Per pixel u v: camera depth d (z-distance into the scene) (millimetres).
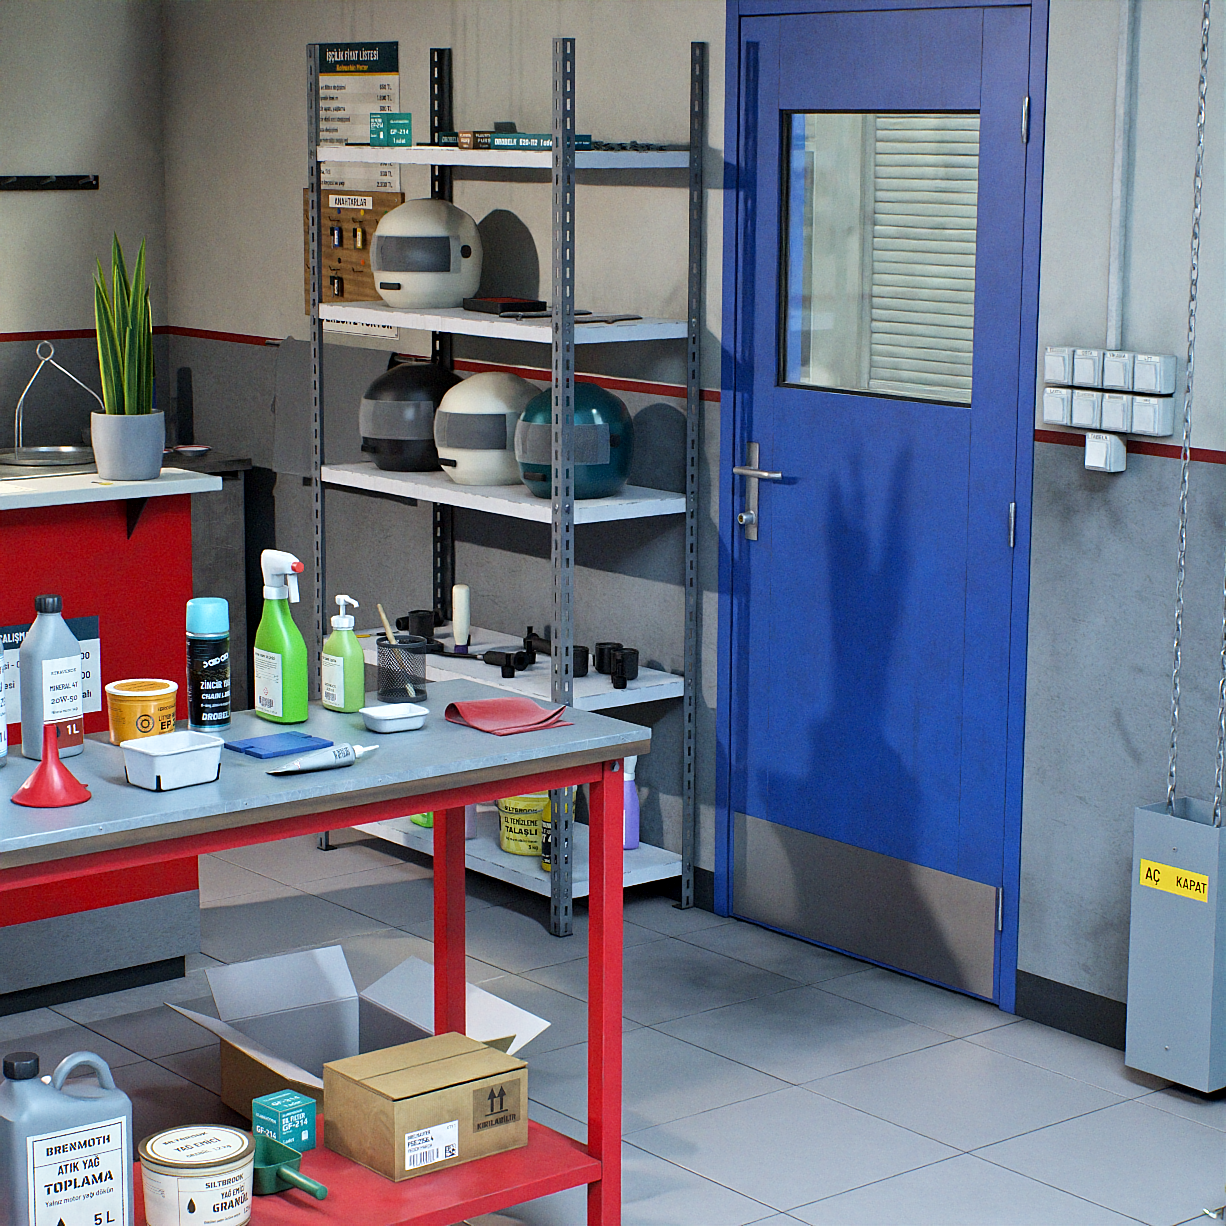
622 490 6498
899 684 5977
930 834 5953
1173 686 5255
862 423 5980
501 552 7036
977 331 5692
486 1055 4518
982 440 5713
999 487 5690
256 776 4006
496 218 6903
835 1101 5297
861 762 6095
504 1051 4956
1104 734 5543
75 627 5709
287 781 3977
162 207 8119
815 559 6140
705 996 5923
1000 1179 4916
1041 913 5727
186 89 7965
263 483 7874
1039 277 5547
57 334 7962
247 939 6311
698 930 6406
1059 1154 5036
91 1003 5853
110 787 3936
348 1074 4425
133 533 5764
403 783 4051
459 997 4750
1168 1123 5197
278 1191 4304
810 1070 5468
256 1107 4474
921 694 5929
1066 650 5597
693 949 6257
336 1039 5396
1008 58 5550
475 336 7023
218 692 4284
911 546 5905
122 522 5744
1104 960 5607
